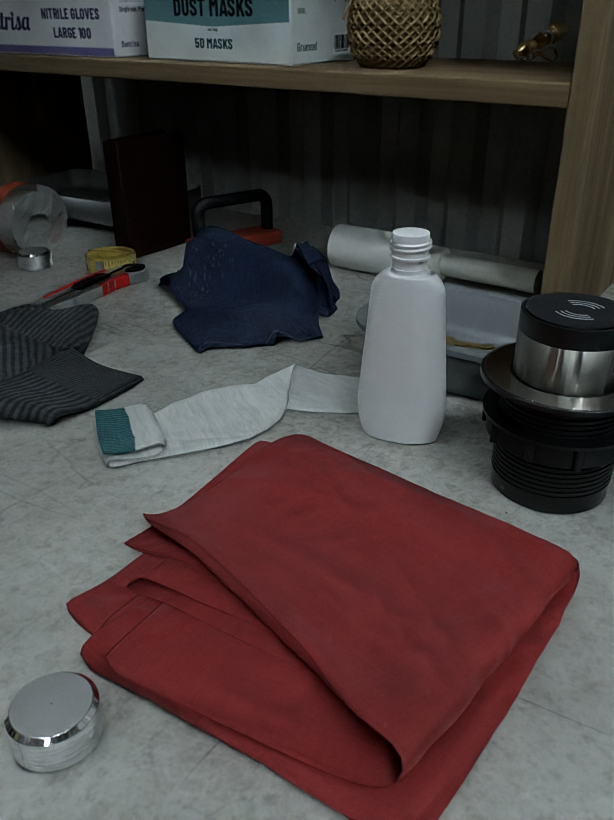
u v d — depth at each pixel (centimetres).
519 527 41.2
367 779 26.3
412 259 43.2
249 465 43.8
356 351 61.9
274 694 29.8
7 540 40.3
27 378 55.4
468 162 85.2
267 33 69.4
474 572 34.7
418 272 43.7
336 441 49.3
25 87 102.1
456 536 36.7
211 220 98.9
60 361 57.9
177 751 29.0
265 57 70.5
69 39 82.7
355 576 35.1
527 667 31.8
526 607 32.4
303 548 36.9
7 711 28.6
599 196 62.8
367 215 95.5
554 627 33.7
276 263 66.3
